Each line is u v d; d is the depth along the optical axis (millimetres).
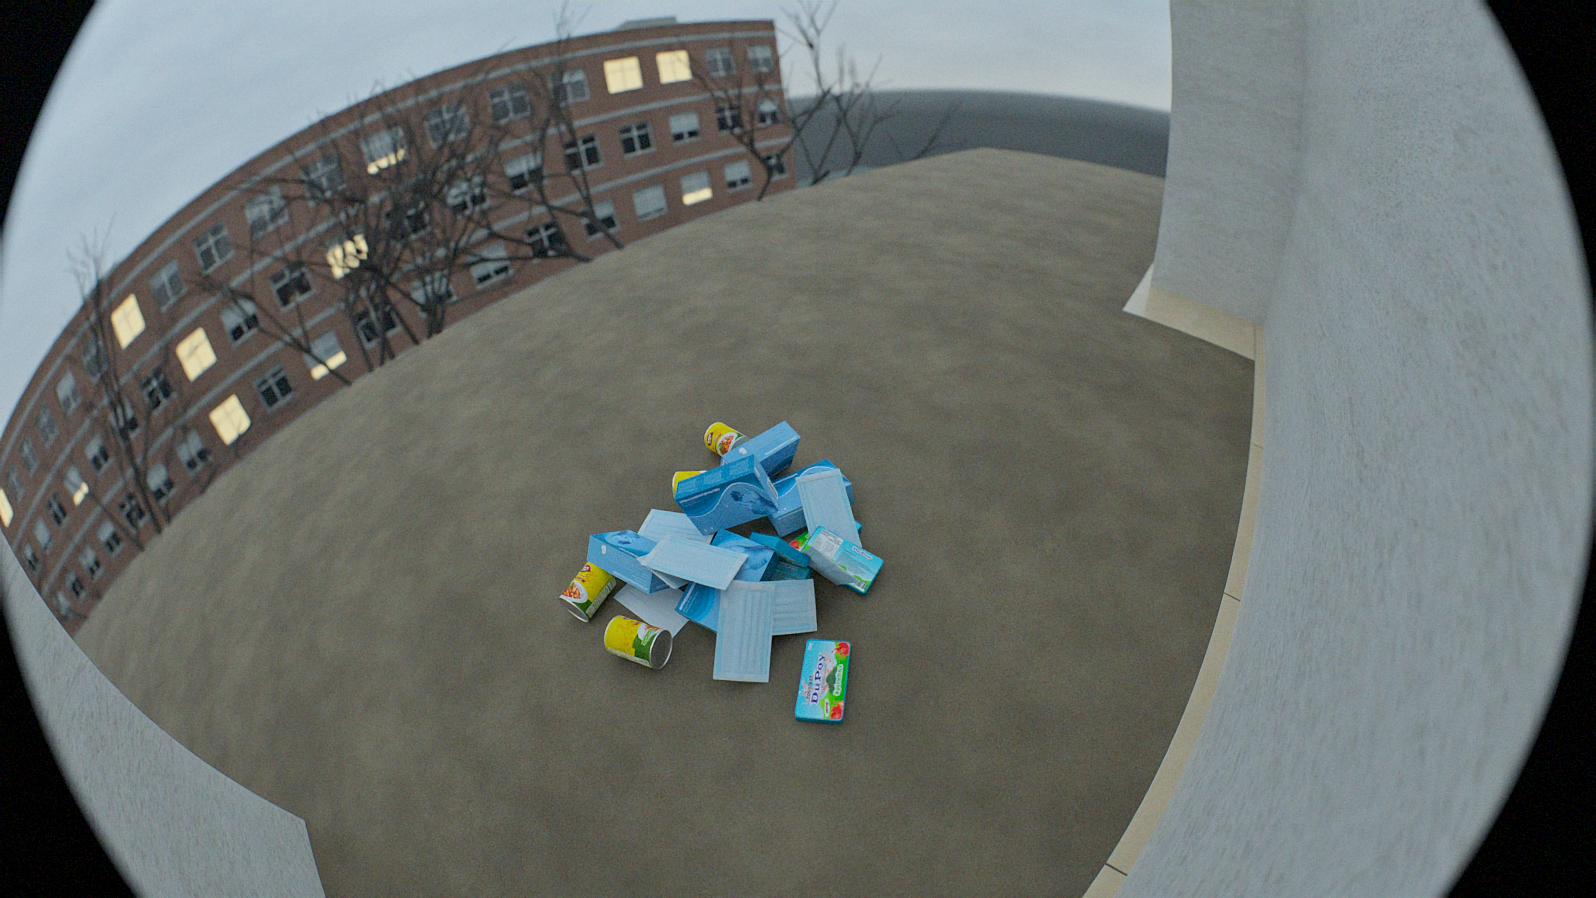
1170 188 1574
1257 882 147
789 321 1876
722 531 916
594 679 799
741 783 634
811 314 1903
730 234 3043
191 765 218
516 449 1424
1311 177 852
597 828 568
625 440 1390
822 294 2051
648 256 2911
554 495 1230
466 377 1923
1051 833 486
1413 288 256
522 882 471
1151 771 510
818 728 700
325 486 1393
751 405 1453
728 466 990
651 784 635
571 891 472
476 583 999
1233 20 930
